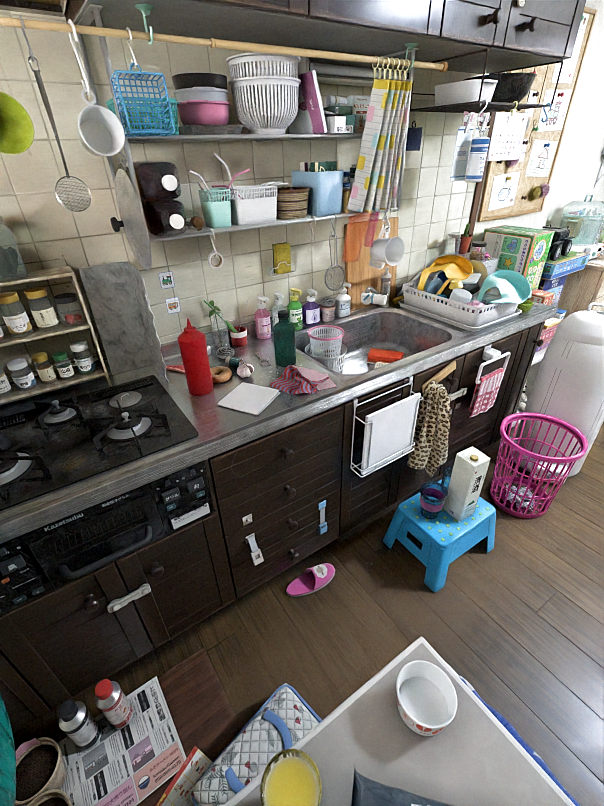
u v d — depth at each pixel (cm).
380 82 115.4
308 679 128.7
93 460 97.2
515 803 59.3
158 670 132.1
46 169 105.5
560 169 234.5
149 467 94.8
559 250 208.5
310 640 138.9
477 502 160.5
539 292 208.5
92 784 108.0
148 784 107.7
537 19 124.7
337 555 167.8
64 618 103.6
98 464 95.9
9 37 91.7
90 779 108.9
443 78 162.0
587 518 180.8
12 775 62.0
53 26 75.6
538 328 184.0
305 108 118.4
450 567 161.6
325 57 105.9
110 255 122.8
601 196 275.2
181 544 115.6
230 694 125.7
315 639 139.1
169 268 134.4
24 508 85.3
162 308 139.0
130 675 131.0
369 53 128.3
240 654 135.7
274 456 120.9
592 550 166.5
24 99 97.5
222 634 141.4
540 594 150.9
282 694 115.0
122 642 119.9
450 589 153.6
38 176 105.2
